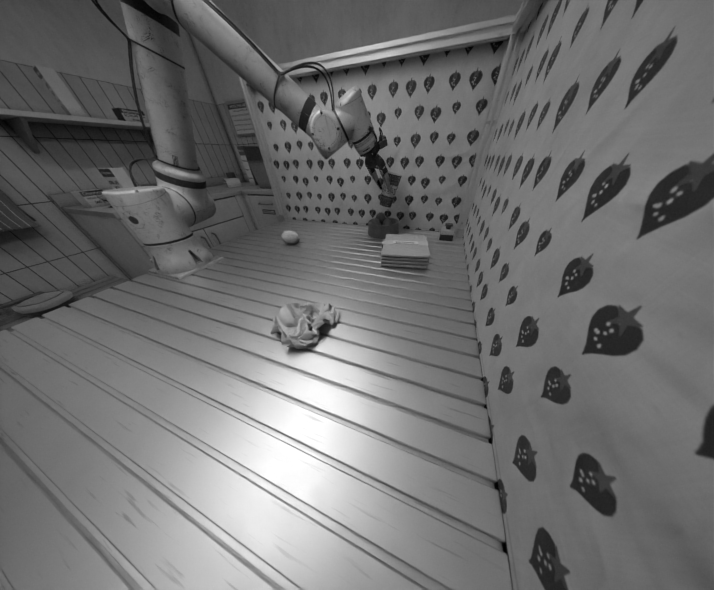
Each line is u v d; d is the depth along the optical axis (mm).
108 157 1295
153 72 561
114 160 1321
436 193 986
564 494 161
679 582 94
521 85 521
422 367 400
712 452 92
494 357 345
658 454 110
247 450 294
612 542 123
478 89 730
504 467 251
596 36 244
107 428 323
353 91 622
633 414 126
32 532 233
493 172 632
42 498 257
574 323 187
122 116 1235
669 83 145
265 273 746
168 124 635
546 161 304
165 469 278
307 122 576
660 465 109
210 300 611
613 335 148
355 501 247
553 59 355
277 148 1123
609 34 221
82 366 424
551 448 184
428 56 723
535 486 194
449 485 257
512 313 313
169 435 312
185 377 396
